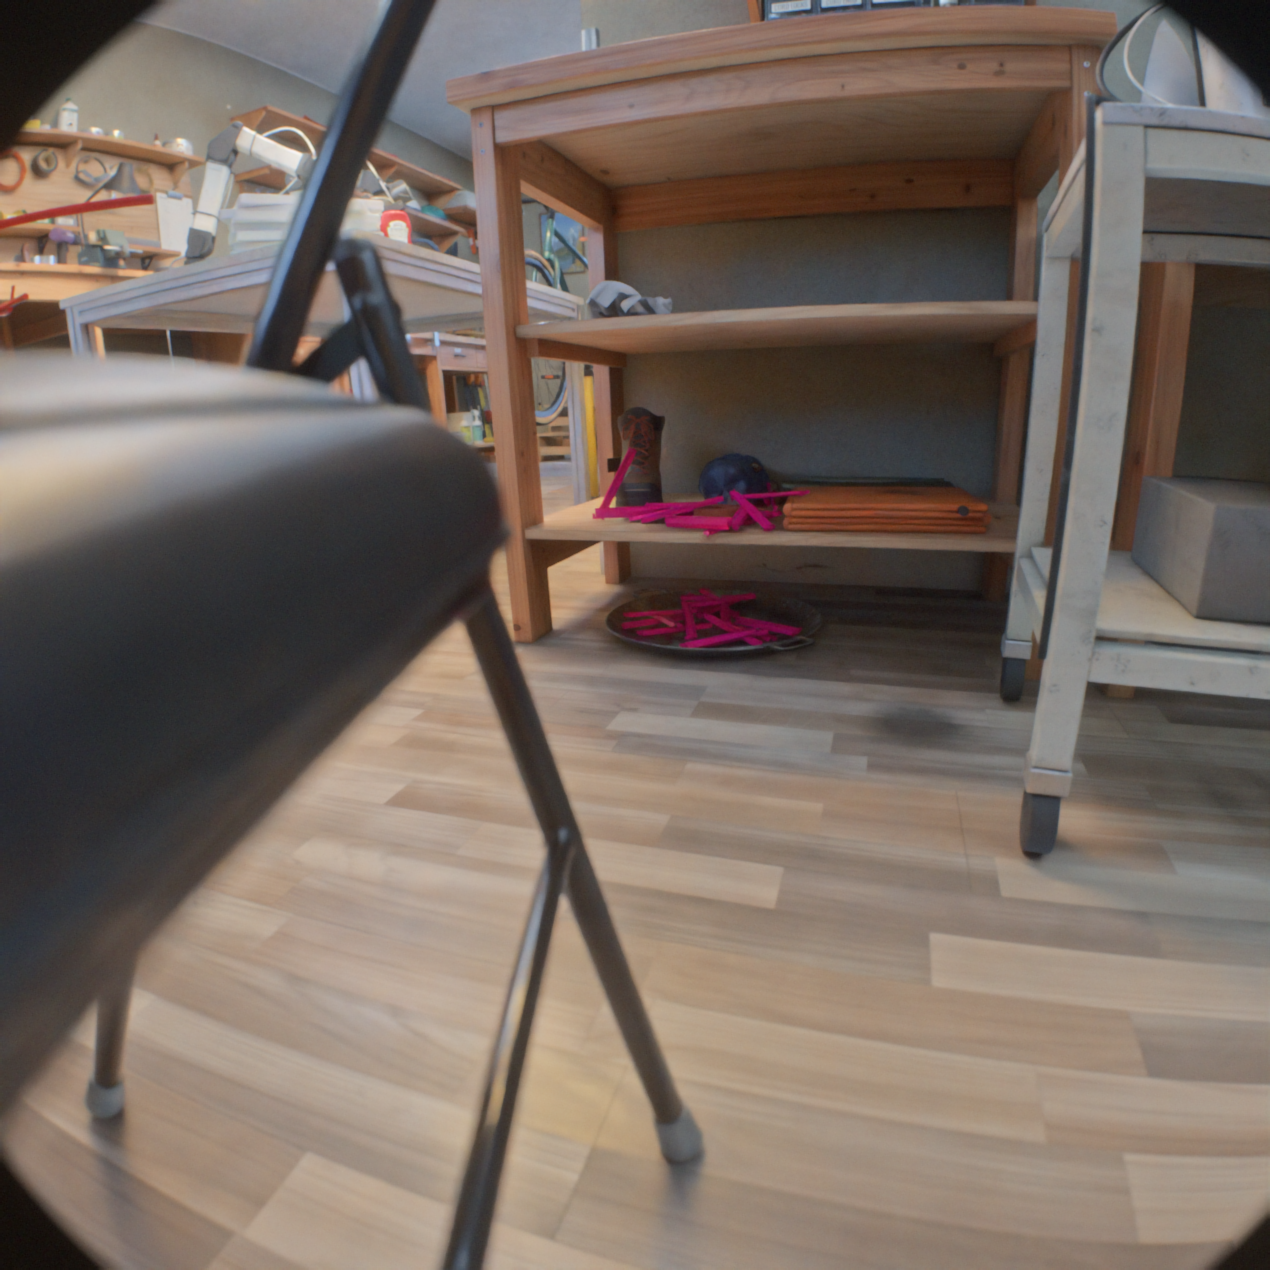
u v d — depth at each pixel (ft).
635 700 3.367
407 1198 1.188
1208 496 2.018
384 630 0.368
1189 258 2.412
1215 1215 1.027
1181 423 4.409
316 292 0.813
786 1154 1.266
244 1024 1.567
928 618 4.498
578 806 2.481
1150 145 1.452
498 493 0.640
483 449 17.910
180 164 9.724
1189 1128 1.217
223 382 0.421
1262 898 1.832
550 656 4.009
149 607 0.205
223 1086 1.399
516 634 4.244
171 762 0.205
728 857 2.175
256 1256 1.058
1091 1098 1.319
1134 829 2.210
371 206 5.157
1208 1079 1.316
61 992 0.169
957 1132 1.282
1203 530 1.919
